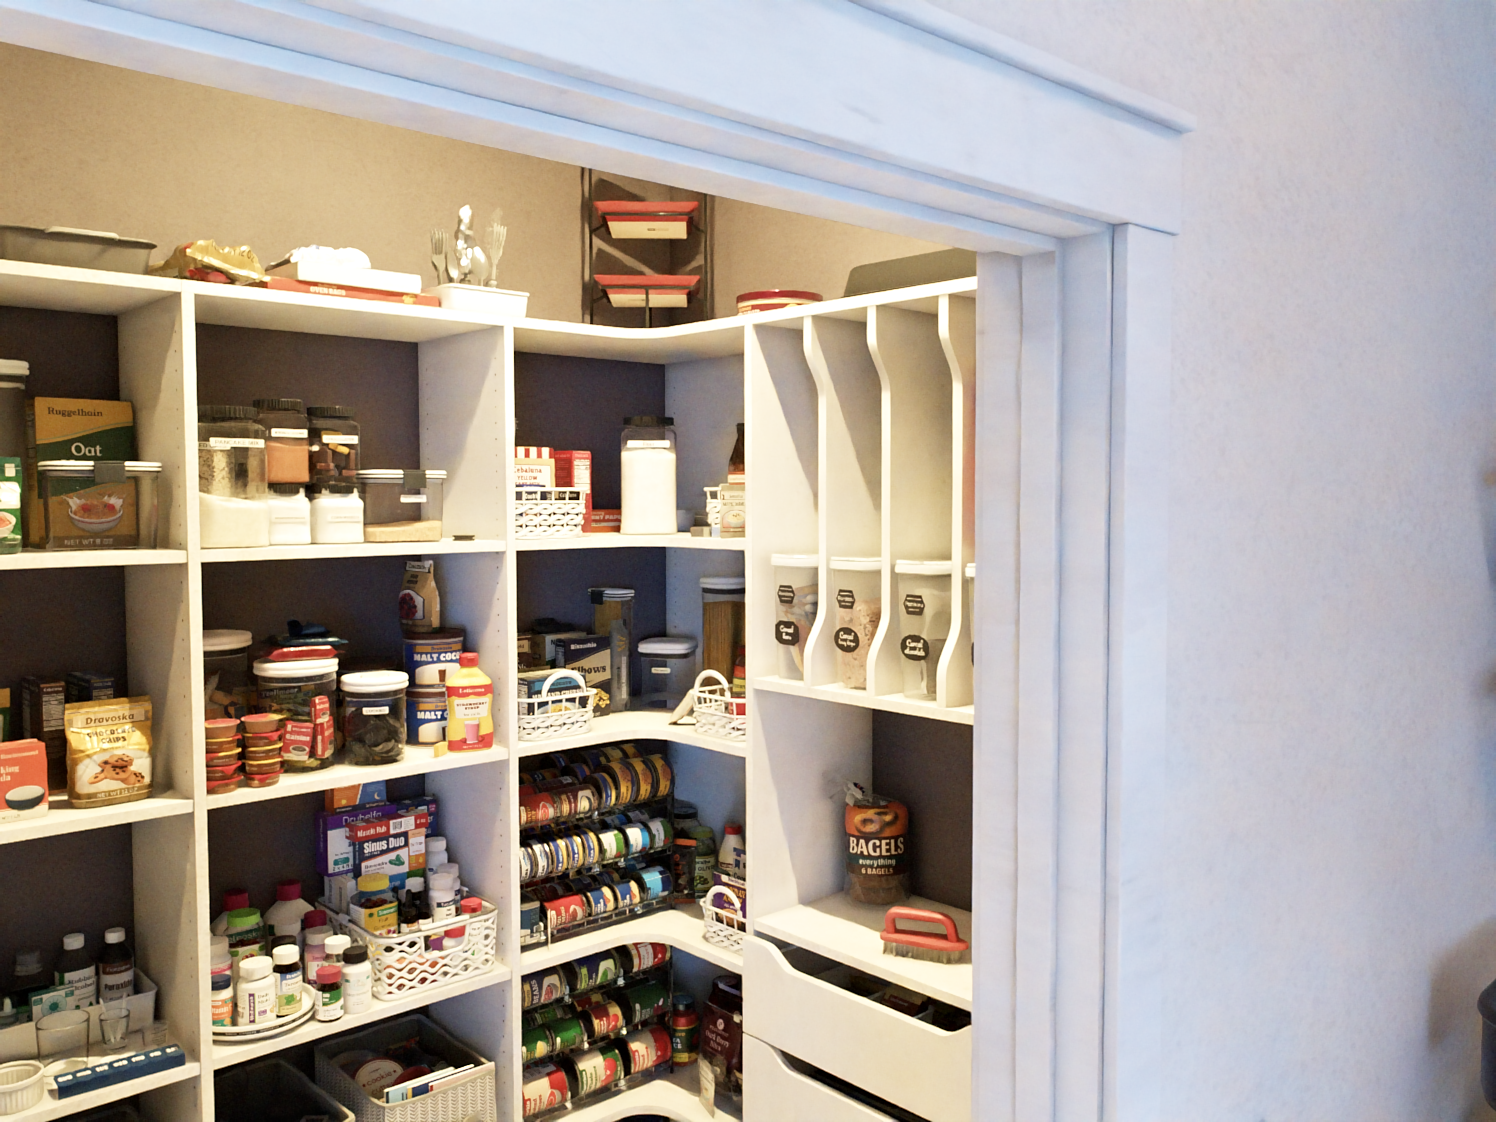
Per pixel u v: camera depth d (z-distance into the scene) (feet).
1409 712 4.785
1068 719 3.359
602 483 9.859
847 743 8.574
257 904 8.104
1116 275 3.229
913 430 7.328
